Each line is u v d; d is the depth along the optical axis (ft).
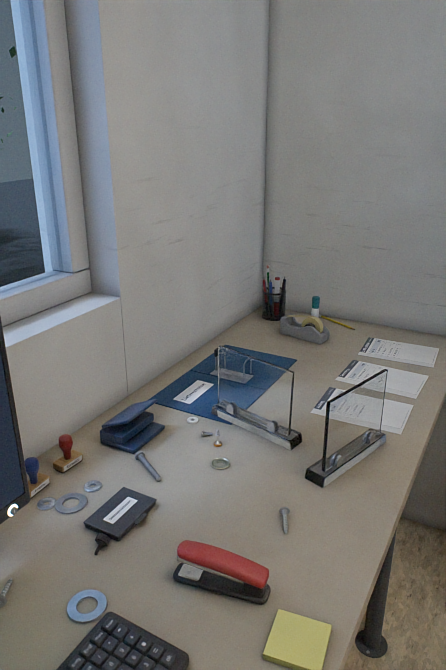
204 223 5.210
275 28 5.601
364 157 5.597
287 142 5.928
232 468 3.664
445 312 5.716
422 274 5.701
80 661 2.296
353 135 5.578
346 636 2.489
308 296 6.407
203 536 3.080
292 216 6.178
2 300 3.661
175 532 3.111
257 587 2.633
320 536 3.074
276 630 2.482
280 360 5.219
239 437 4.012
